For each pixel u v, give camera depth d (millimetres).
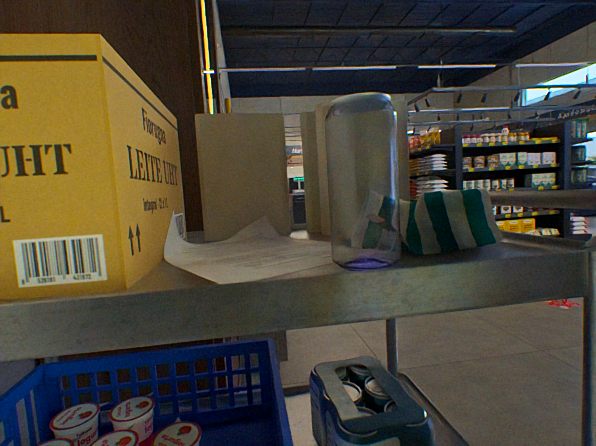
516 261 275
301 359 1867
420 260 340
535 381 1529
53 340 234
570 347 1812
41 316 232
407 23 15039
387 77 22268
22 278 285
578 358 1698
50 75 276
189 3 768
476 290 273
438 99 23654
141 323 241
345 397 477
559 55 15758
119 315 239
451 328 2145
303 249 445
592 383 288
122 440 470
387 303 264
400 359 1800
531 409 1346
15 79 273
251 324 251
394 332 724
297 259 381
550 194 417
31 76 275
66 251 288
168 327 244
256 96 22054
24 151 278
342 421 428
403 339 2033
